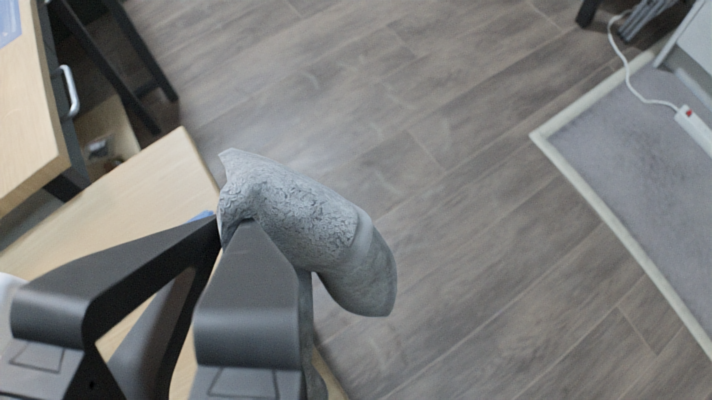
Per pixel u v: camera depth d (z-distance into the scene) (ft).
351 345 3.327
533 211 3.708
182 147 1.291
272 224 0.468
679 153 3.877
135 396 0.319
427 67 4.412
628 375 3.064
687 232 3.527
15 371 0.207
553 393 3.071
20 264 1.153
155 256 0.322
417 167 3.938
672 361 3.065
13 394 0.195
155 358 0.336
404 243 3.651
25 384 0.201
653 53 4.432
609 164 3.861
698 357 3.049
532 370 3.160
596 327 3.256
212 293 0.261
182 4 5.077
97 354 0.242
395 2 4.846
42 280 0.251
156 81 4.031
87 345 0.232
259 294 0.261
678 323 3.193
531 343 3.249
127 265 0.298
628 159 3.874
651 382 3.016
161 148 1.294
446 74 4.364
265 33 4.736
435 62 4.436
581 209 3.690
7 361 0.212
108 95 4.524
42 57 1.405
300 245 0.508
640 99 4.166
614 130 4.015
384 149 4.030
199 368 0.230
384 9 4.802
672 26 4.646
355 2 4.874
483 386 3.139
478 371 3.189
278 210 0.455
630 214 3.641
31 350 0.222
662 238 3.524
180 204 1.211
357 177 3.925
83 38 2.870
